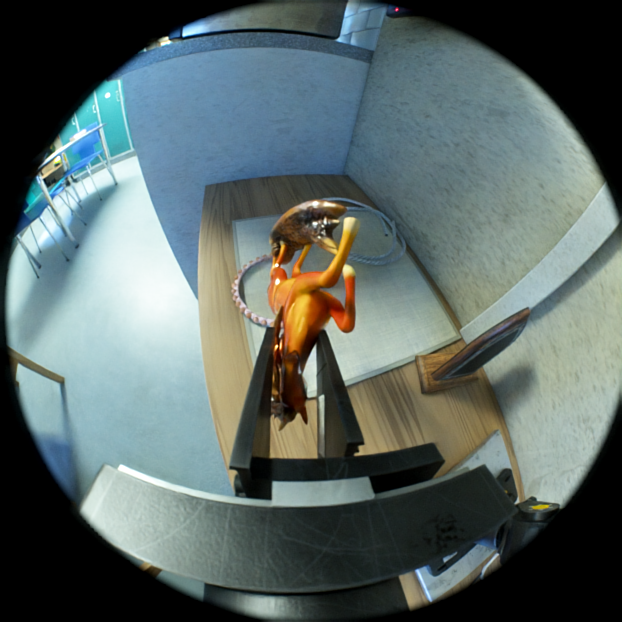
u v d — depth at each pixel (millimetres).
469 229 274
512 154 157
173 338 745
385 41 206
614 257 69
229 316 277
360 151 474
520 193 172
